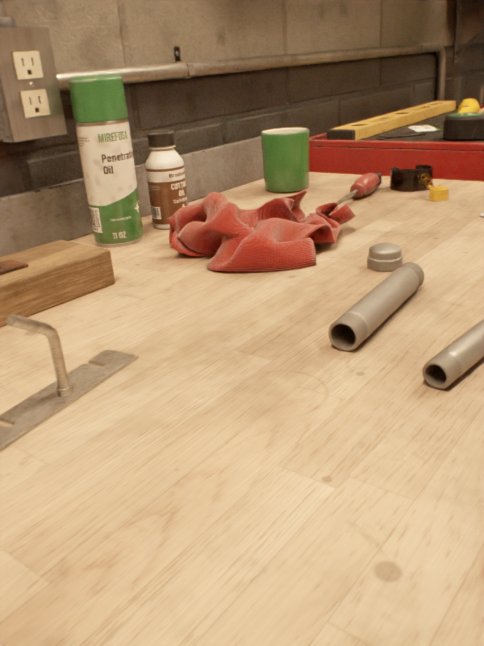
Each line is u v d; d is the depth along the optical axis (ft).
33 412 1.364
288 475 1.114
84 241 2.721
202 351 1.612
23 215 2.537
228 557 0.942
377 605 0.842
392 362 1.483
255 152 3.691
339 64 4.359
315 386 1.403
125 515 1.046
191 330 1.743
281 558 0.932
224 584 0.894
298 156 3.282
